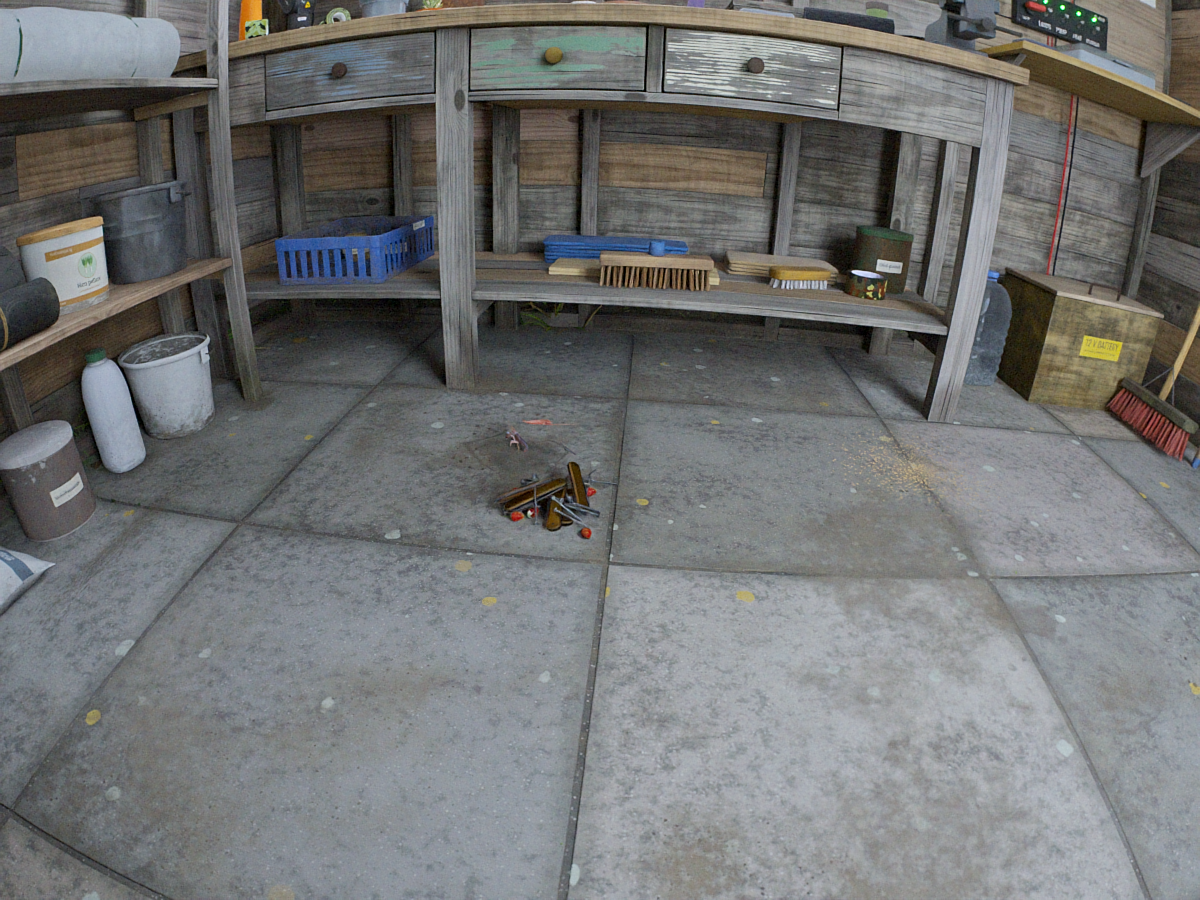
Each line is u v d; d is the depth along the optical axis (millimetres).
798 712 638
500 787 548
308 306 1881
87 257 816
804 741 601
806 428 1308
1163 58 1225
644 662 710
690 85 1088
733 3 1214
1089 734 556
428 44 1079
